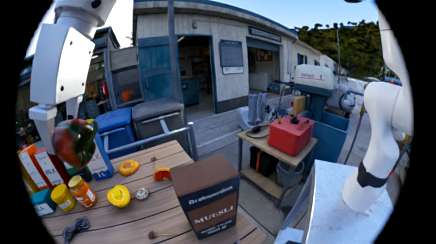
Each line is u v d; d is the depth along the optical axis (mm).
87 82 4274
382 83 153
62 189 219
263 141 1109
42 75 54
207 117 3436
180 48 6401
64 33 57
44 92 61
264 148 1012
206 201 188
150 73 2368
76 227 162
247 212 1042
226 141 2295
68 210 207
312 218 252
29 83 1663
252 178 1281
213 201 195
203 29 2737
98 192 333
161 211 310
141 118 984
